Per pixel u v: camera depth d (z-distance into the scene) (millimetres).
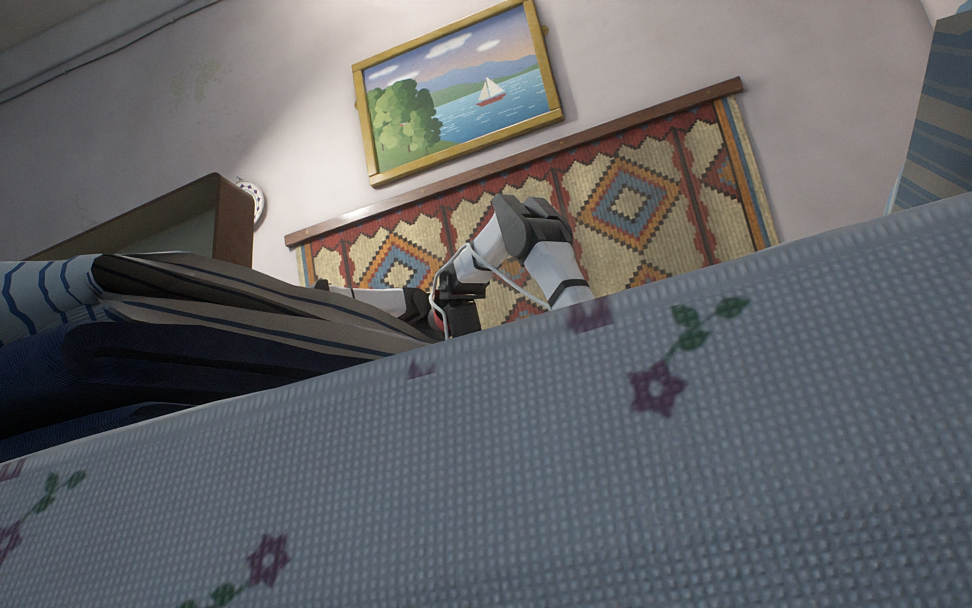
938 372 72
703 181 1645
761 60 1663
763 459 74
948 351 73
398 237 1898
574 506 79
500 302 1755
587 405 86
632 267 1659
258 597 89
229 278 286
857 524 68
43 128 2512
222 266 280
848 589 67
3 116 2603
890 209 358
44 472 121
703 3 1745
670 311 90
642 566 74
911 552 66
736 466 75
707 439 78
